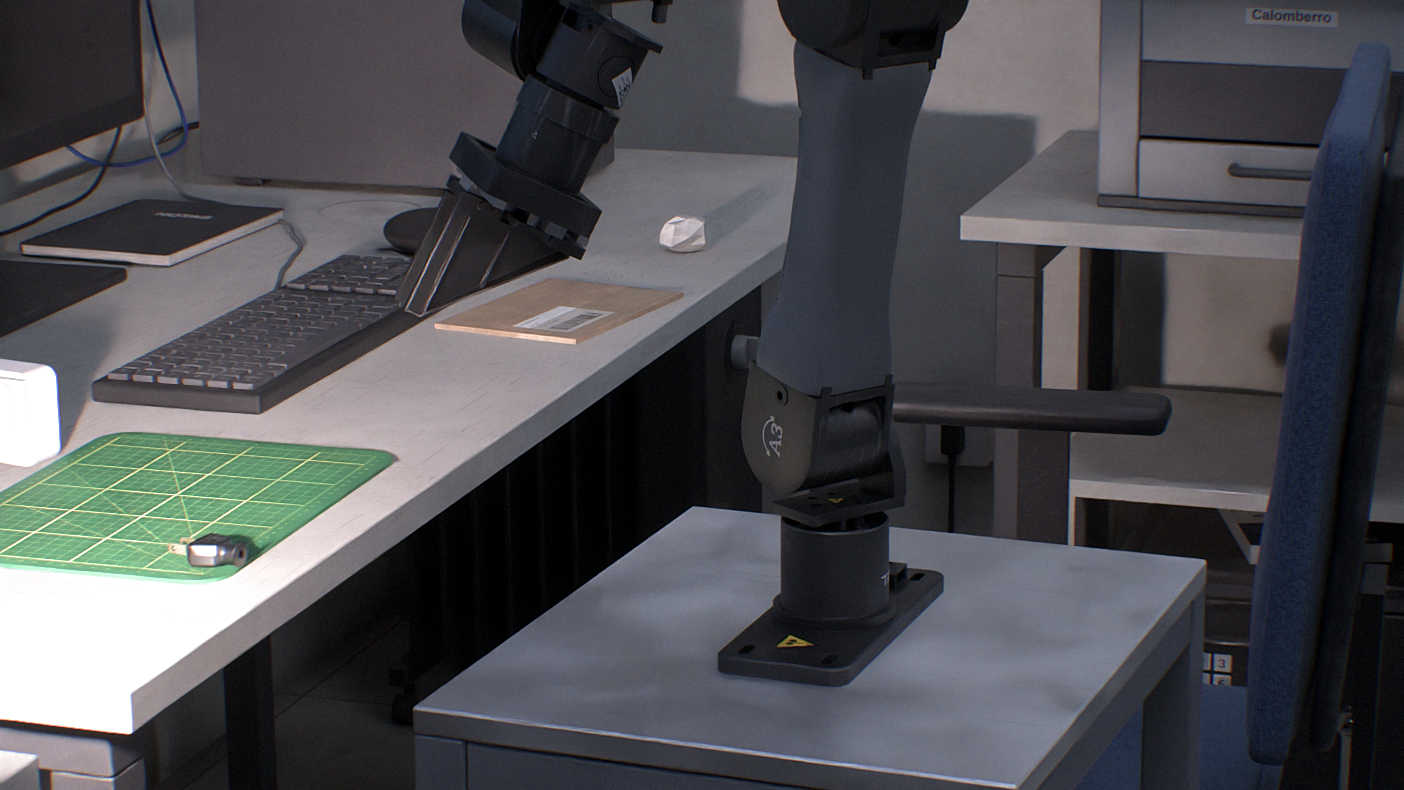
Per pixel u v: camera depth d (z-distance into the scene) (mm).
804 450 1877
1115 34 3335
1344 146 2122
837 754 1733
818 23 1782
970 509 4060
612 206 3109
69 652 1905
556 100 2004
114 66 2892
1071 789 1795
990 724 1773
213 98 3206
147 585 2024
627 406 3777
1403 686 3438
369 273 2750
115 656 1898
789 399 1880
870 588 1897
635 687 1835
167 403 2421
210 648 1932
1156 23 3319
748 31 4000
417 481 2235
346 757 3817
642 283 2798
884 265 1859
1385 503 3348
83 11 2832
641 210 3089
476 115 3123
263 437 2345
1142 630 1918
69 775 1902
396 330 2620
